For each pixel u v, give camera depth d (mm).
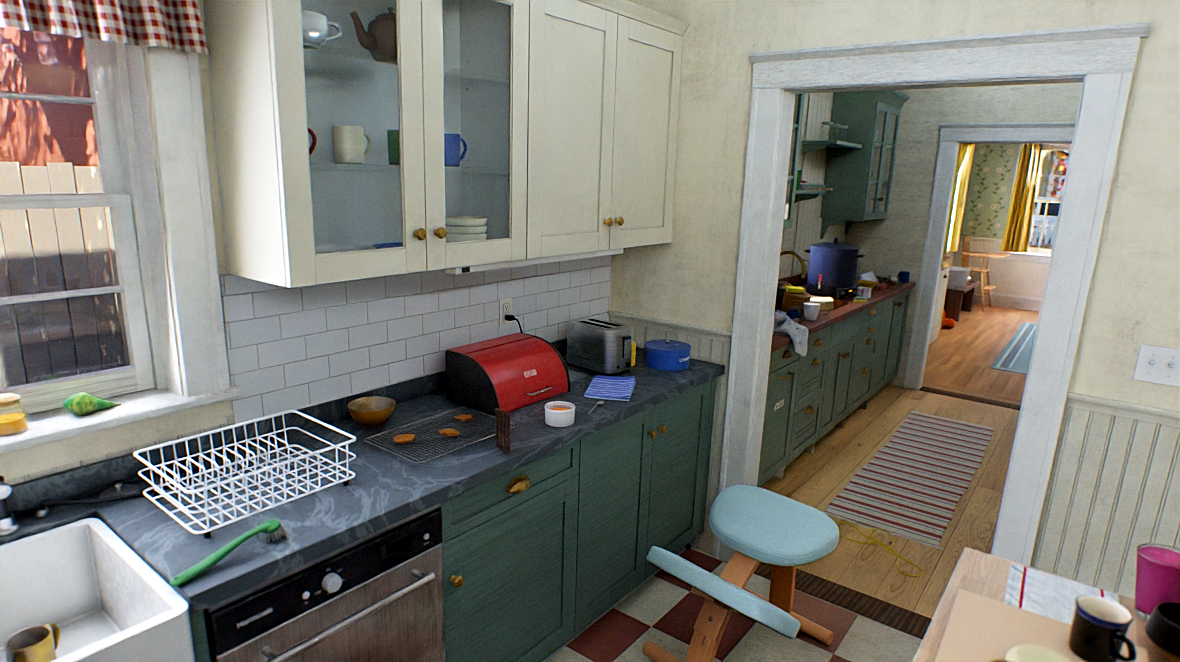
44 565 1481
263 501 1640
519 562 2121
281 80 1533
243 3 1552
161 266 1733
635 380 2700
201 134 1702
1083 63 1998
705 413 2964
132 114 1683
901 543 3300
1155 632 1158
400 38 1757
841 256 4604
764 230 2716
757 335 2816
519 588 2144
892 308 5319
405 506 1653
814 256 4716
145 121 1642
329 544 1497
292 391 2046
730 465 3004
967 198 9956
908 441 4599
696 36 2766
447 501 1814
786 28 2538
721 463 3026
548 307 2925
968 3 2167
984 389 5837
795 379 3796
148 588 1327
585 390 2559
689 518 3044
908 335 5752
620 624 2652
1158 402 2045
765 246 2725
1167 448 2047
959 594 1312
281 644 1466
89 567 1554
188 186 1704
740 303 2836
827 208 5325
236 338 1882
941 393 5678
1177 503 2054
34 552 1462
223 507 1604
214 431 1740
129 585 1407
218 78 1684
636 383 2662
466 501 1883
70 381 1692
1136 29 1898
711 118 2790
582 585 2420
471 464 1887
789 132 2697
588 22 2321
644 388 2602
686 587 2905
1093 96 1998
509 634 2145
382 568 1651
